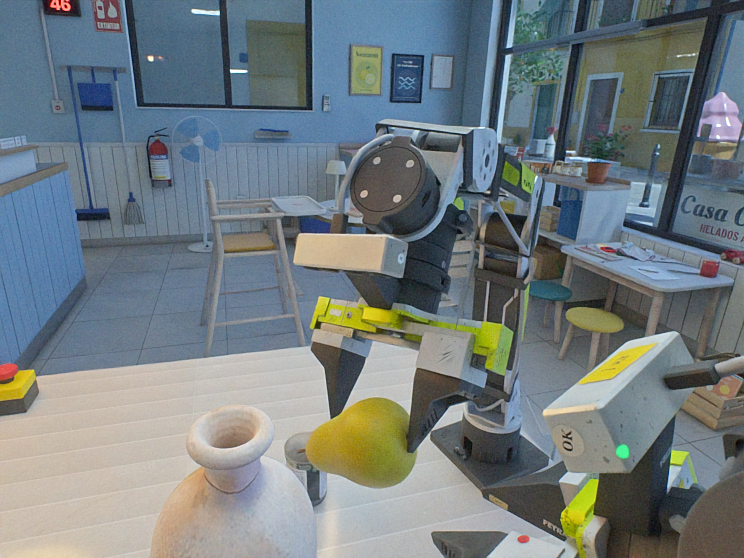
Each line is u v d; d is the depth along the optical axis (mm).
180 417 857
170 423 840
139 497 680
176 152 3968
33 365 2338
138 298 3179
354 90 4502
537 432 1935
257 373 1005
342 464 338
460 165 354
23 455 756
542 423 1993
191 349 2529
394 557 598
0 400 839
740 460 152
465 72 4766
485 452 737
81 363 2366
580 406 167
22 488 691
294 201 2668
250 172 4480
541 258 3377
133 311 2977
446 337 331
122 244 4362
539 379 2323
